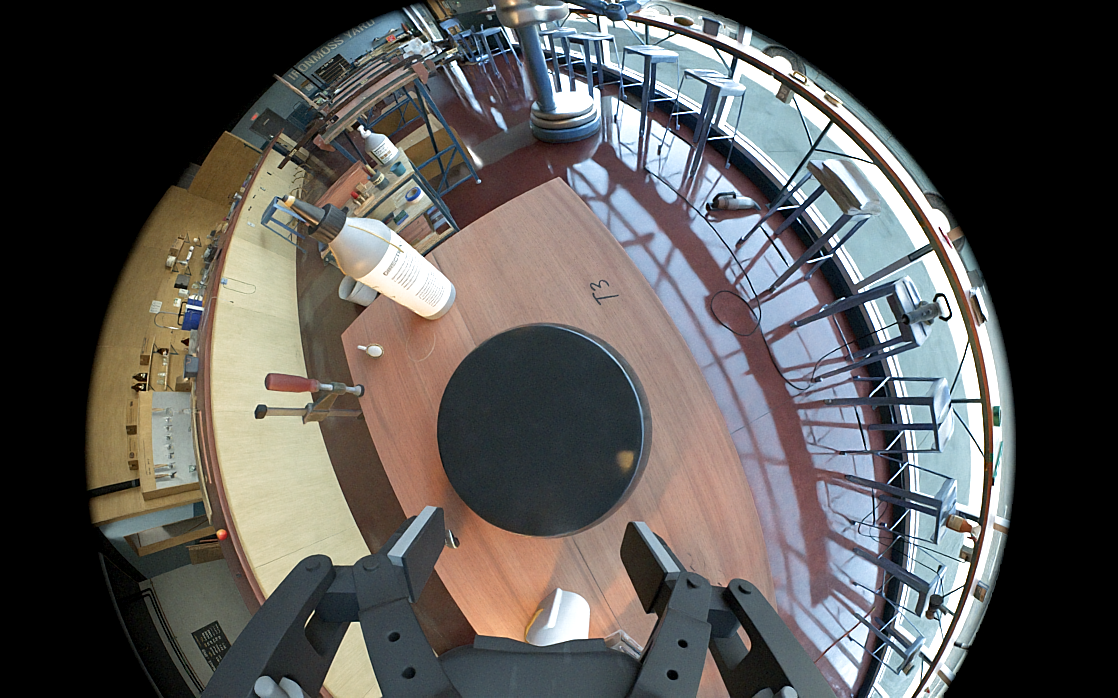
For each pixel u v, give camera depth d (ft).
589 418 0.964
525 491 1.040
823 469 3.776
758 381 3.979
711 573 1.190
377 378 1.485
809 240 3.060
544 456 1.011
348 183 2.468
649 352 1.163
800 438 3.868
